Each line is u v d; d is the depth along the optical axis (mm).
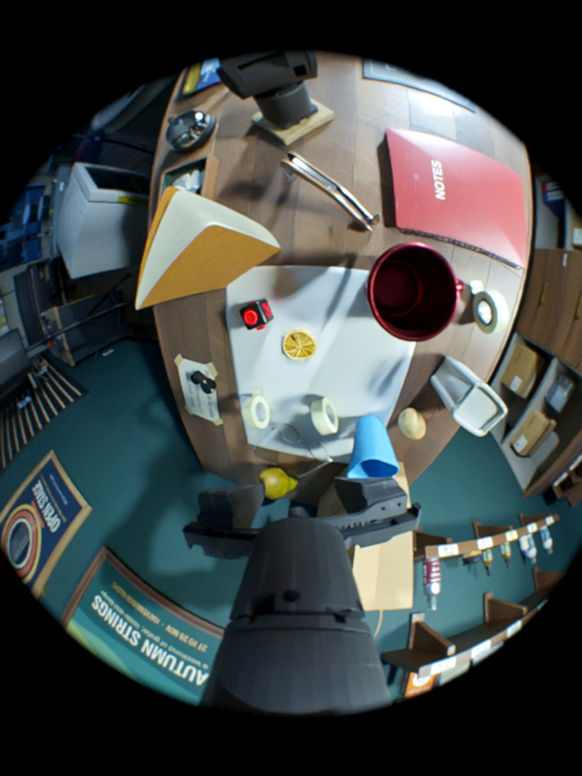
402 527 89
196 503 489
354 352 250
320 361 270
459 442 769
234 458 481
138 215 483
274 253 202
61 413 605
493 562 227
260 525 465
